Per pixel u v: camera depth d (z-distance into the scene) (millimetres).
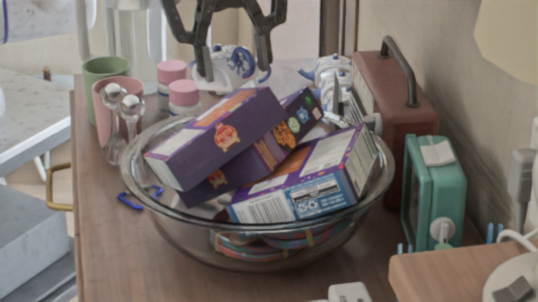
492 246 732
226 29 3074
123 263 1128
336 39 2759
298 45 2750
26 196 2092
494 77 1179
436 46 1365
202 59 1074
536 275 645
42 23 1852
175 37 1057
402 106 1226
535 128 982
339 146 1095
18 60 2945
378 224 1227
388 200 1243
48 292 1972
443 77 1347
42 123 1874
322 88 1518
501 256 721
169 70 1431
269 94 1071
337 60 1577
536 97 1071
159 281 1101
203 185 1125
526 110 1098
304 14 2719
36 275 2018
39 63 2965
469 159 1276
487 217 1230
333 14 2728
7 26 1818
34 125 1865
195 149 1044
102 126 1348
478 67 1224
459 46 1281
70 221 2640
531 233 868
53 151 2985
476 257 719
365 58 1355
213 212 1172
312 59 1677
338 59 1578
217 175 1109
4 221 1999
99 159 1343
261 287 1101
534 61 534
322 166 1056
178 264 1132
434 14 1363
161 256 1145
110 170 1318
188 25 3039
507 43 549
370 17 1664
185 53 3071
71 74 3005
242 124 1061
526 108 1098
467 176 1287
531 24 532
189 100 1378
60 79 2921
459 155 1310
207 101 1518
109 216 1216
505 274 670
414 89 1226
